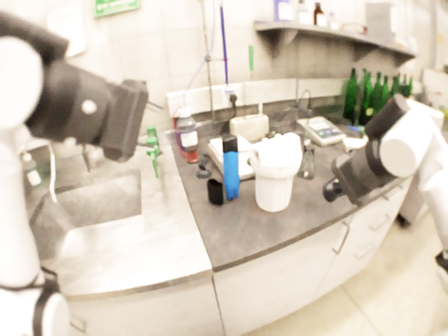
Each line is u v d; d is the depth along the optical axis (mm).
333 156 767
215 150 759
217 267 422
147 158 874
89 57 708
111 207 852
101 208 838
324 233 595
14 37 105
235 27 844
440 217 204
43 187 728
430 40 1311
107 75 770
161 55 810
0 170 129
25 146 669
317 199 568
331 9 915
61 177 792
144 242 484
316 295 929
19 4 453
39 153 789
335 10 924
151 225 535
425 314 682
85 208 811
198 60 870
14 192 139
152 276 399
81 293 345
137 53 773
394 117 250
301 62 1022
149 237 498
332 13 796
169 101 864
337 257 751
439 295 732
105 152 282
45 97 144
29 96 113
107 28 679
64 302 181
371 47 944
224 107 956
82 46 670
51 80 145
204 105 922
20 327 110
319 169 699
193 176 728
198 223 534
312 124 924
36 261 170
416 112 245
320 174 673
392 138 230
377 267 1134
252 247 454
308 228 481
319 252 650
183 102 886
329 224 501
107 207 846
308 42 978
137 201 882
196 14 769
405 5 1025
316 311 988
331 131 882
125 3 650
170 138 973
